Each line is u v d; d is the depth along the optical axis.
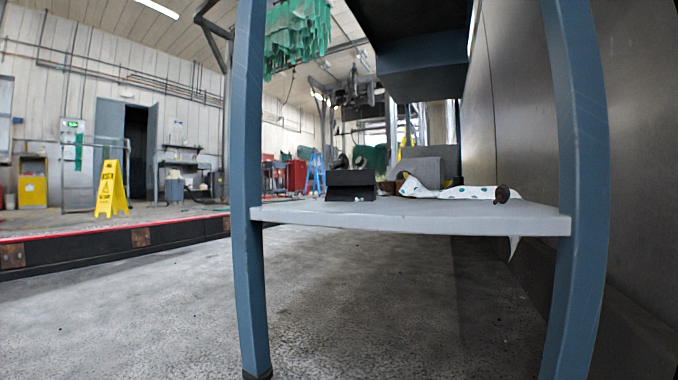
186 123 6.328
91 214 2.255
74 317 0.365
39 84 2.563
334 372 0.374
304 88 9.398
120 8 3.400
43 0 2.150
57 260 0.564
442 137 11.083
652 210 0.149
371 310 0.589
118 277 0.652
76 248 0.645
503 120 0.952
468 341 0.413
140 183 7.681
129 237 0.883
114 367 0.284
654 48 0.122
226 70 4.579
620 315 0.165
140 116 7.580
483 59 1.277
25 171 2.414
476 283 0.677
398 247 1.195
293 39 3.304
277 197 6.755
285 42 3.191
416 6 0.846
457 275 0.763
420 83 1.222
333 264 0.969
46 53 2.606
